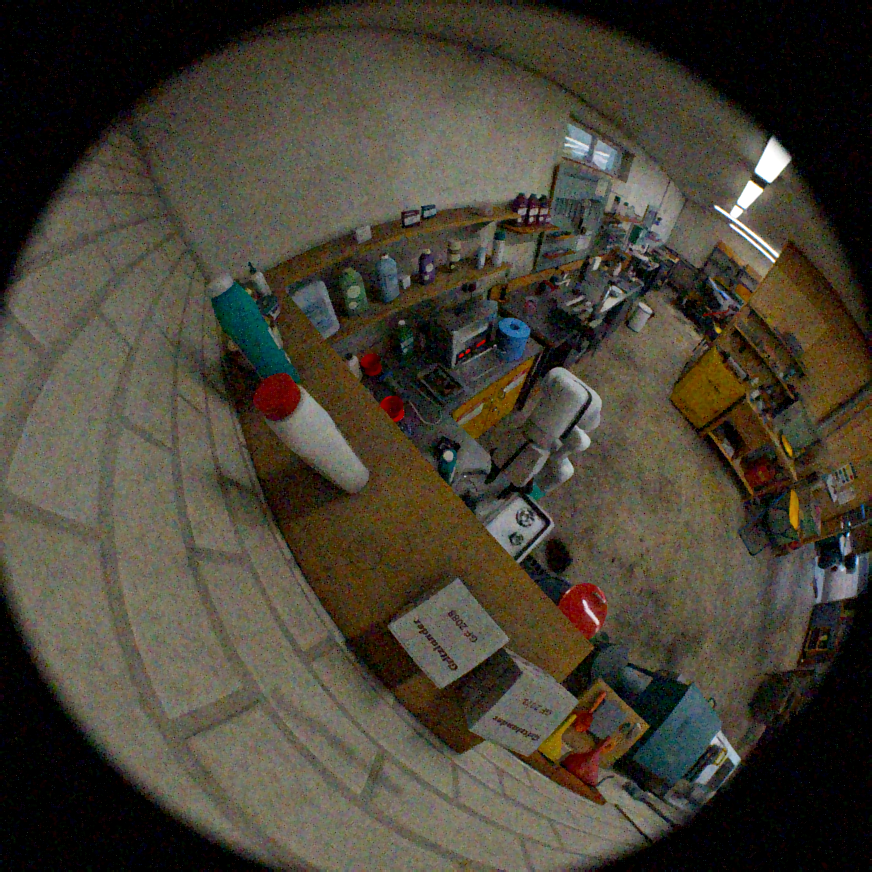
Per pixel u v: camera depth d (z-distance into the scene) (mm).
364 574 278
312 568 279
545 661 220
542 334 1517
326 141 416
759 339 1117
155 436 145
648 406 2329
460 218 853
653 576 1534
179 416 200
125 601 51
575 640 228
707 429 1934
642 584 1520
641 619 1379
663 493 1866
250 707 73
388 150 553
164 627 66
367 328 1272
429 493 323
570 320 1470
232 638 109
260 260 650
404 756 118
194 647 75
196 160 214
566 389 395
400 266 1083
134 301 144
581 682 1211
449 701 203
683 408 2215
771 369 1042
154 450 138
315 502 319
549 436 445
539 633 238
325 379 415
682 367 2675
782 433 1116
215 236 464
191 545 133
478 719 137
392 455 348
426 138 560
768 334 982
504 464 529
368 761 92
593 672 972
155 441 144
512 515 1025
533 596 260
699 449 2057
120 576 57
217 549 161
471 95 403
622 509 1837
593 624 760
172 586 91
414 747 139
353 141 461
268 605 175
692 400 2050
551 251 1614
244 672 94
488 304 1487
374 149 526
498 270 1214
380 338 1391
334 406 388
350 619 252
